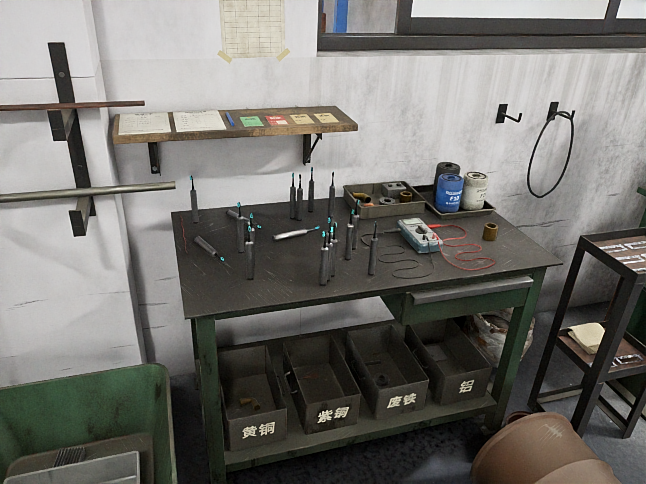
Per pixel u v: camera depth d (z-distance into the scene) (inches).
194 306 56.32
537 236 100.96
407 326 87.01
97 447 64.84
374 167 83.18
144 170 72.66
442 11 80.12
